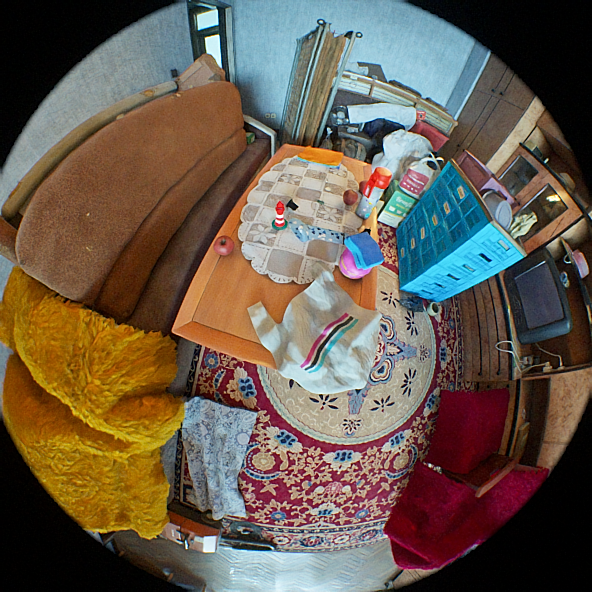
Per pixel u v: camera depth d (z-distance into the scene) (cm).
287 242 57.0
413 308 101.3
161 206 52.8
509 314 61.4
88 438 20.0
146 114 27.0
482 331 82.8
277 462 68.4
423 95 88.7
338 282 53.3
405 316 104.3
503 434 38.7
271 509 53.6
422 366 92.1
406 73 71.2
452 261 67.7
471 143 76.1
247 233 57.5
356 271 47.1
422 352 95.7
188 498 48.4
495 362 64.0
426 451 68.6
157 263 65.4
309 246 57.5
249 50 75.0
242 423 74.0
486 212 40.1
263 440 73.2
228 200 85.4
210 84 41.7
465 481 26.9
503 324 64.6
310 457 70.5
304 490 61.0
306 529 46.2
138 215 43.3
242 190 98.8
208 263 52.7
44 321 18.2
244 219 60.3
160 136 36.9
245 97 143.9
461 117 73.0
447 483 33.8
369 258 41.8
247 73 108.1
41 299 18.4
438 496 32.3
